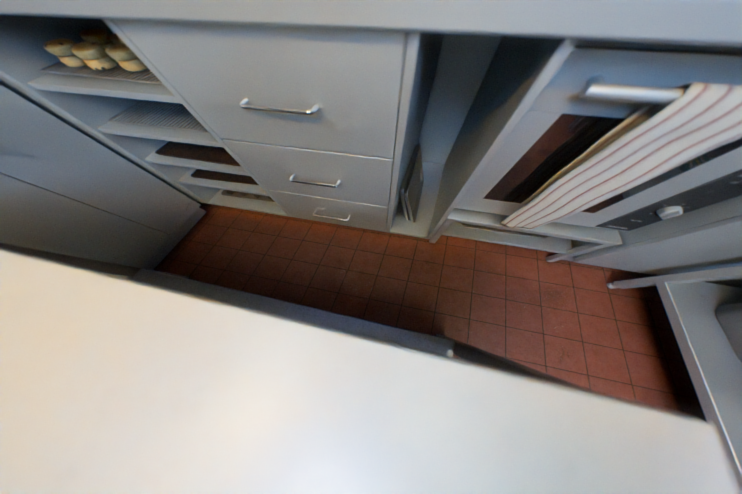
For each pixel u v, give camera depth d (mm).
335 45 303
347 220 864
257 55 338
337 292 927
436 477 161
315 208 871
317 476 163
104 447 174
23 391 195
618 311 862
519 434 173
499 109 433
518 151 474
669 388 729
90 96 612
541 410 181
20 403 190
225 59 354
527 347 802
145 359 207
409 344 616
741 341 606
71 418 184
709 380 584
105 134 662
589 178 437
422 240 1055
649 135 331
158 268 1005
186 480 163
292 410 184
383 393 189
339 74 341
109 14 306
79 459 171
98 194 714
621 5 207
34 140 569
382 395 188
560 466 163
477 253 1012
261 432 177
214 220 1147
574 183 457
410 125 482
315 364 201
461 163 673
